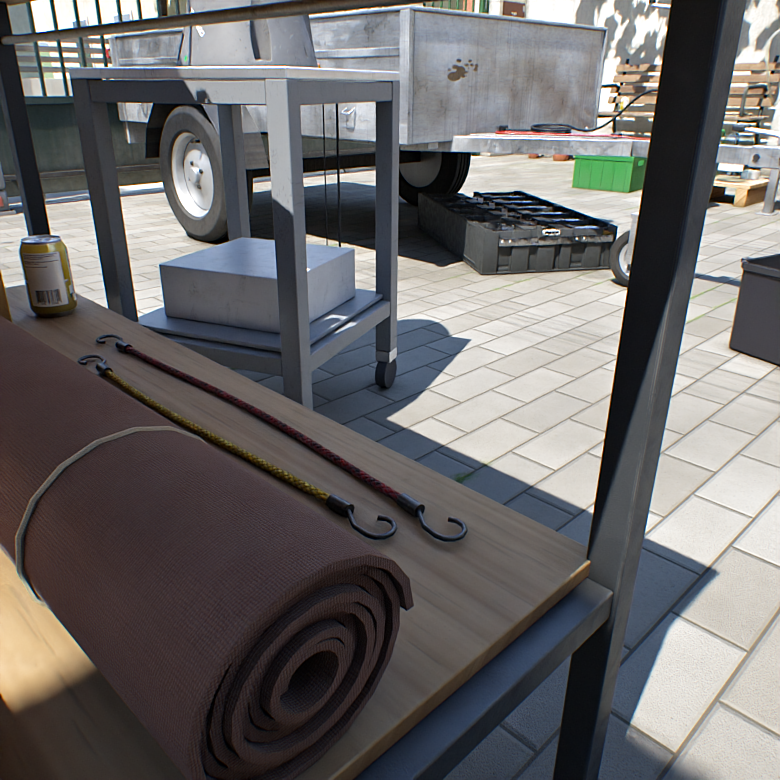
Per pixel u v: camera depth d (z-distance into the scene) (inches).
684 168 15.20
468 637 17.38
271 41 43.03
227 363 46.82
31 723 14.98
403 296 87.32
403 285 92.11
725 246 115.69
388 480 24.26
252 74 38.22
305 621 12.69
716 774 26.85
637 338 17.15
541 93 102.98
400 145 94.11
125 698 13.14
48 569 14.93
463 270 99.74
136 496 14.71
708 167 15.51
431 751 15.07
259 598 11.83
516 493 45.28
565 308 82.98
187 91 40.29
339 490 23.64
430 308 82.68
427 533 21.40
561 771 23.71
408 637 17.37
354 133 93.16
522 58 97.58
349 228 128.42
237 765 12.53
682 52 14.57
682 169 15.24
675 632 33.82
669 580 37.38
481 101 94.20
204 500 14.34
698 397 59.42
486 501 23.07
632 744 28.05
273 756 12.95
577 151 89.15
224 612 11.79
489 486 46.05
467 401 58.41
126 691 12.77
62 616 14.77
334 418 55.30
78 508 15.03
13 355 21.93
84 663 16.53
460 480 46.68
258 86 38.42
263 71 37.90
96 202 46.01
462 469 48.07
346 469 24.66
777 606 35.56
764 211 144.82
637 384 17.51
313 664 14.04
